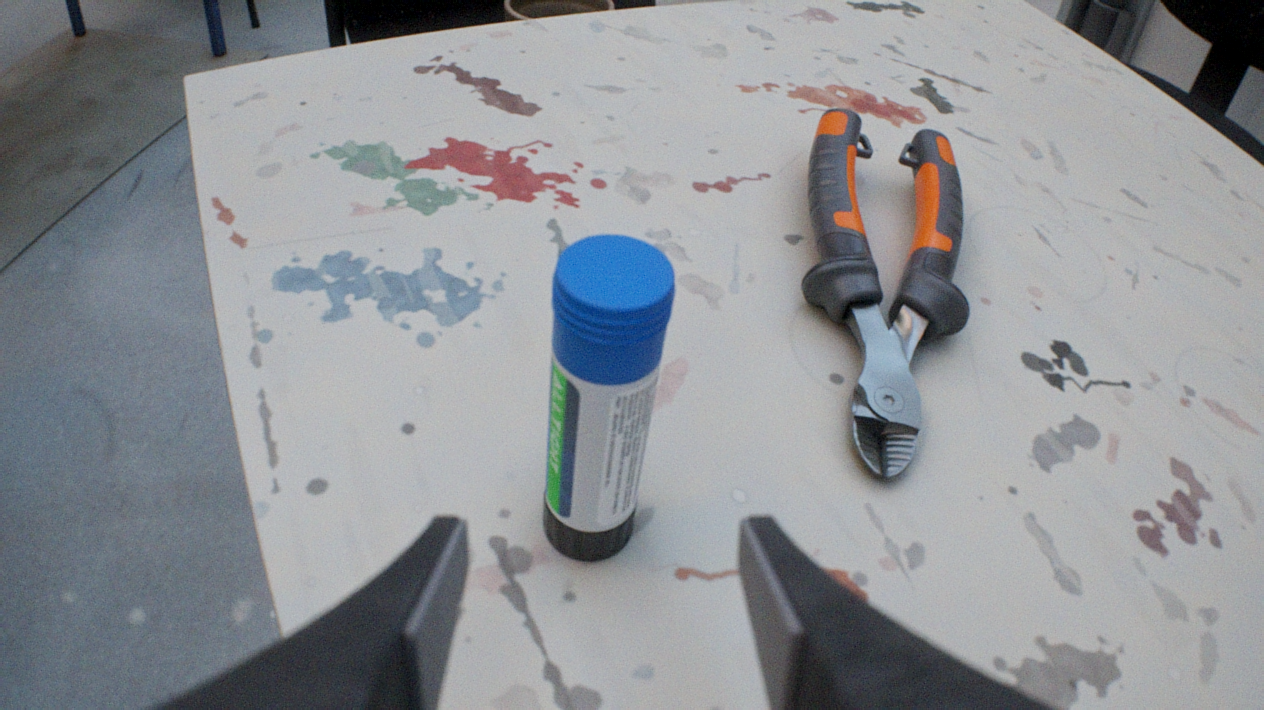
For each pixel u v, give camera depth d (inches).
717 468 10.34
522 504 9.73
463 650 8.42
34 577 37.38
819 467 10.49
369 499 9.57
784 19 20.27
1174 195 16.58
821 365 11.75
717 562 9.42
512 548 9.31
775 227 13.92
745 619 8.95
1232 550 10.04
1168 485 10.76
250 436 10.01
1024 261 14.05
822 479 10.36
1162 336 13.06
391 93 15.98
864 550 9.68
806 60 18.67
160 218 57.47
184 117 67.10
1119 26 59.20
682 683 8.39
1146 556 9.89
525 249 12.93
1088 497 10.50
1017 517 10.19
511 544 9.35
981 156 16.47
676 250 13.24
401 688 3.15
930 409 11.36
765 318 12.32
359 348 11.19
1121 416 11.62
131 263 53.89
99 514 40.40
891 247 13.87
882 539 9.81
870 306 11.90
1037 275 13.81
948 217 12.98
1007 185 15.79
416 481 9.81
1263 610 9.38
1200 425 11.66
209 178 13.63
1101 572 9.68
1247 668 8.78
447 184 13.96
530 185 14.12
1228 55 46.85
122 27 79.74
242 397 10.42
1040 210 15.30
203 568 39.12
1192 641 9.04
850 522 9.95
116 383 46.54
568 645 8.57
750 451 10.57
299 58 16.83
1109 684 8.62
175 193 59.66
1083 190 16.09
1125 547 9.97
